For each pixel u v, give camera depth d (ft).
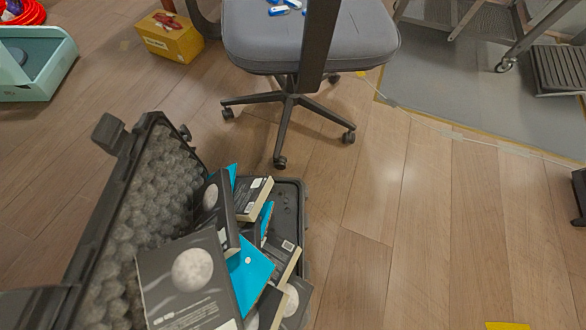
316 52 1.264
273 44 1.487
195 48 3.613
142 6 4.389
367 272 2.196
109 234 0.948
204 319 1.053
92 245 0.874
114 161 2.701
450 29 3.524
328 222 2.425
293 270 1.834
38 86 2.851
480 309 2.076
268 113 3.153
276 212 2.067
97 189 2.521
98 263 0.897
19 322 0.671
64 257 2.173
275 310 1.206
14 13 3.678
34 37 3.233
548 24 2.992
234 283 1.274
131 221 1.154
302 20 1.637
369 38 1.545
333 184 2.648
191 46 3.511
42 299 0.767
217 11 4.390
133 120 3.014
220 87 3.373
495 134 3.102
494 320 2.037
